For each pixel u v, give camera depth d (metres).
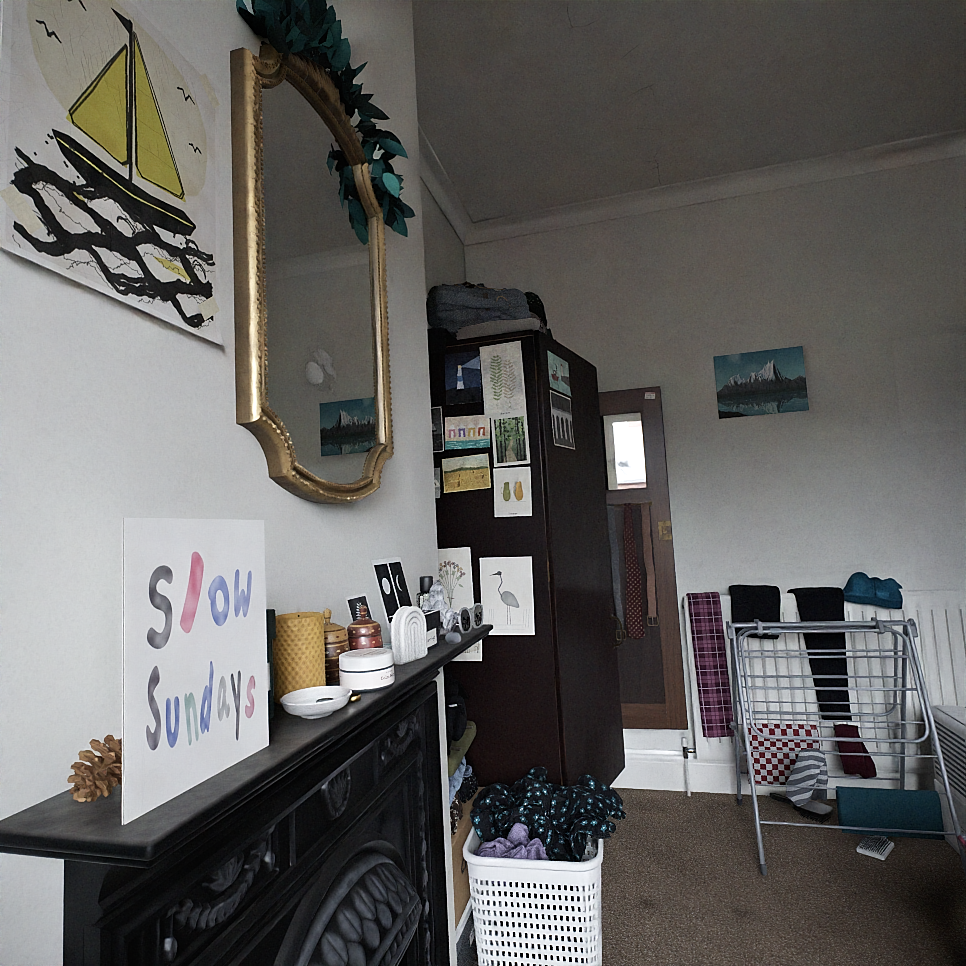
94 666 0.527
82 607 0.520
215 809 0.448
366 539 1.063
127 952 0.499
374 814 0.959
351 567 1.001
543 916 1.392
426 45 1.961
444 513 1.928
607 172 2.712
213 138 0.734
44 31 0.524
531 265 3.062
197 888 0.594
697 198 2.865
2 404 0.467
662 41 1.997
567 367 2.074
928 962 1.581
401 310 1.312
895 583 2.444
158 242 0.634
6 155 0.483
